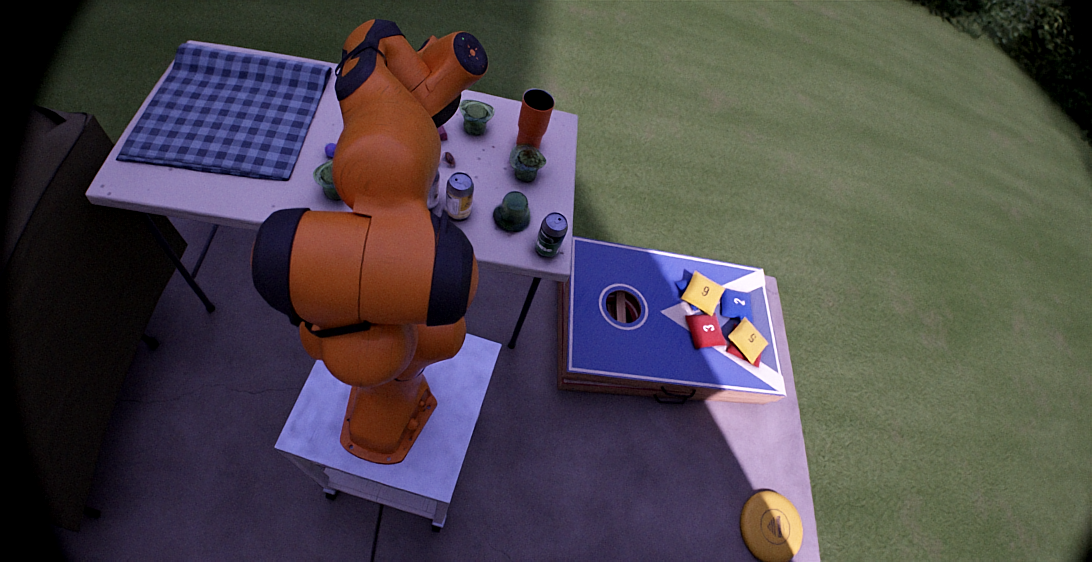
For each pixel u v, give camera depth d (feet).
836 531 6.583
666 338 6.490
